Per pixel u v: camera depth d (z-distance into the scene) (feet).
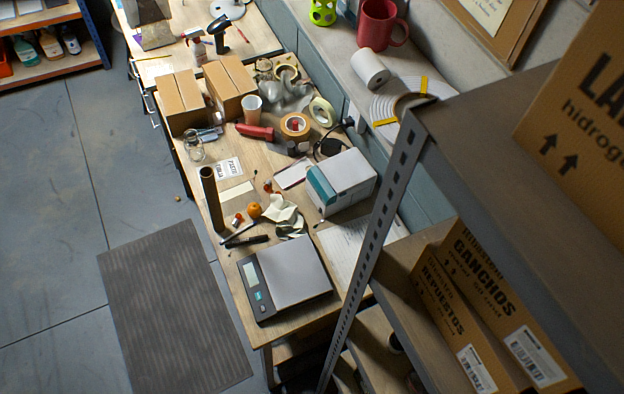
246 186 5.375
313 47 5.945
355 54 3.540
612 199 1.265
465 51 3.349
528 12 2.680
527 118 1.432
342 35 3.906
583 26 1.162
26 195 8.408
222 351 7.025
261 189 5.374
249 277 4.709
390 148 3.269
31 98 9.663
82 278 7.595
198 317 7.291
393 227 5.152
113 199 8.413
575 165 1.334
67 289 7.490
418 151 1.590
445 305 2.180
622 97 1.138
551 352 1.653
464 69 3.422
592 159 1.276
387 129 3.311
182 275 7.656
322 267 4.732
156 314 7.300
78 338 7.082
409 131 1.600
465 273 1.954
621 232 1.278
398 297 2.421
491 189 1.411
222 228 5.008
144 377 6.800
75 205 8.325
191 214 8.288
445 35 3.493
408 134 1.613
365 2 3.658
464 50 3.355
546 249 1.307
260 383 6.808
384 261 2.528
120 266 7.710
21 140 9.071
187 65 6.766
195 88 5.686
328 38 3.881
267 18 7.318
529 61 2.853
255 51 6.974
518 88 1.647
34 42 9.927
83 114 9.473
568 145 1.331
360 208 5.274
